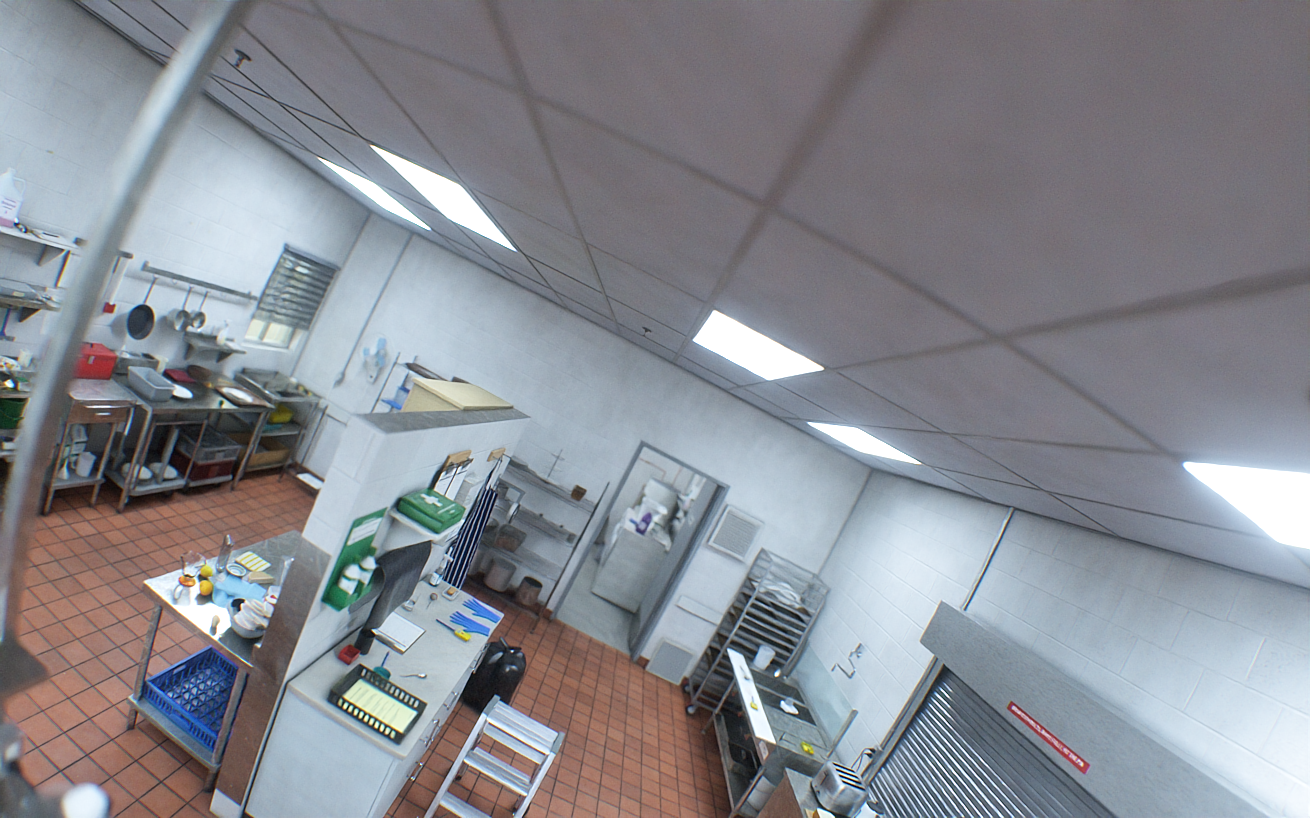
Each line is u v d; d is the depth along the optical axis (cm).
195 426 444.6
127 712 205.6
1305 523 92.1
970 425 202.3
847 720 362.2
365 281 597.8
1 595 73.4
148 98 282.6
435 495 253.3
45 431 75.6
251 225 435.3
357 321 597.1
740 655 495.6
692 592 582.1
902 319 140.3
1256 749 119.1
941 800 251.9
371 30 120.2
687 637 581.2
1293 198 37.9
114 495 350.0
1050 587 267.3
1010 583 300.8
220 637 195.2
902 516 471.6
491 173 204.5
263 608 212.2
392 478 215.1
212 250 404.8
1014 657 238.5
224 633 198.7
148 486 360.4
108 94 253.6
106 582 271.2
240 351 469.3
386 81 152.8
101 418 302.7
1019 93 53.0
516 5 86.3
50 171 240.1
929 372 169.6
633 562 721.1
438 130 180.2
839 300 152.6
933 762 276.1
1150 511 166.8
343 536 192.2
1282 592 137.8
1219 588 167.1
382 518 222.2
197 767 205.5
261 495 497.2
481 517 391.9
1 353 252.0
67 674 198.2
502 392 591.3
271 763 191.4
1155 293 68.3
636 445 586.7
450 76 129.4
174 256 368.6
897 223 96.6
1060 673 222.1
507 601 537.6
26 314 257.0
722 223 142.5
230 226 412.1
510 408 429.0
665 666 577.4
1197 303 62.8
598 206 181.7
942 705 298.2
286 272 505.8
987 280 96.9
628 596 720.3
